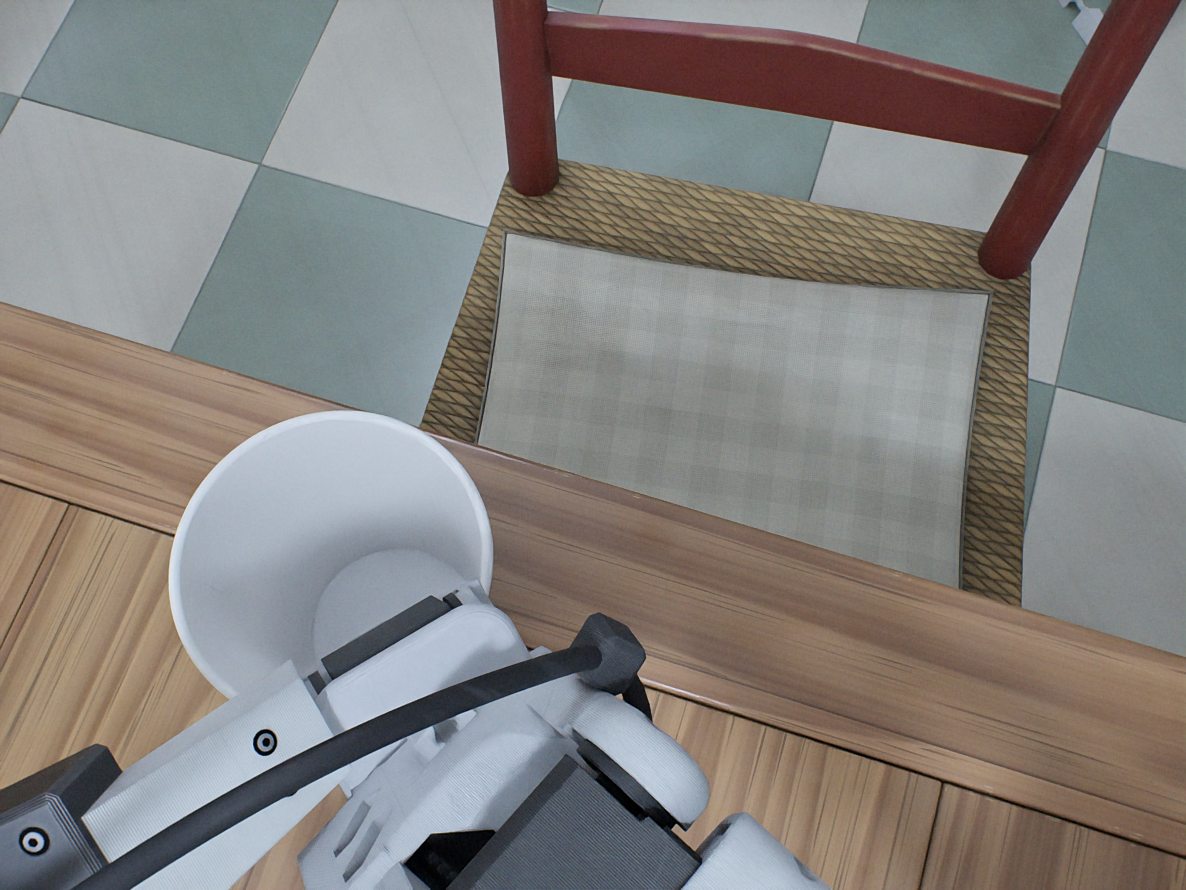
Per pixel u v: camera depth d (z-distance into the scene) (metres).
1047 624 0.439
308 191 1.366
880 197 1.353
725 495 0.738
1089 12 1.403
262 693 0.238
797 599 0.444
